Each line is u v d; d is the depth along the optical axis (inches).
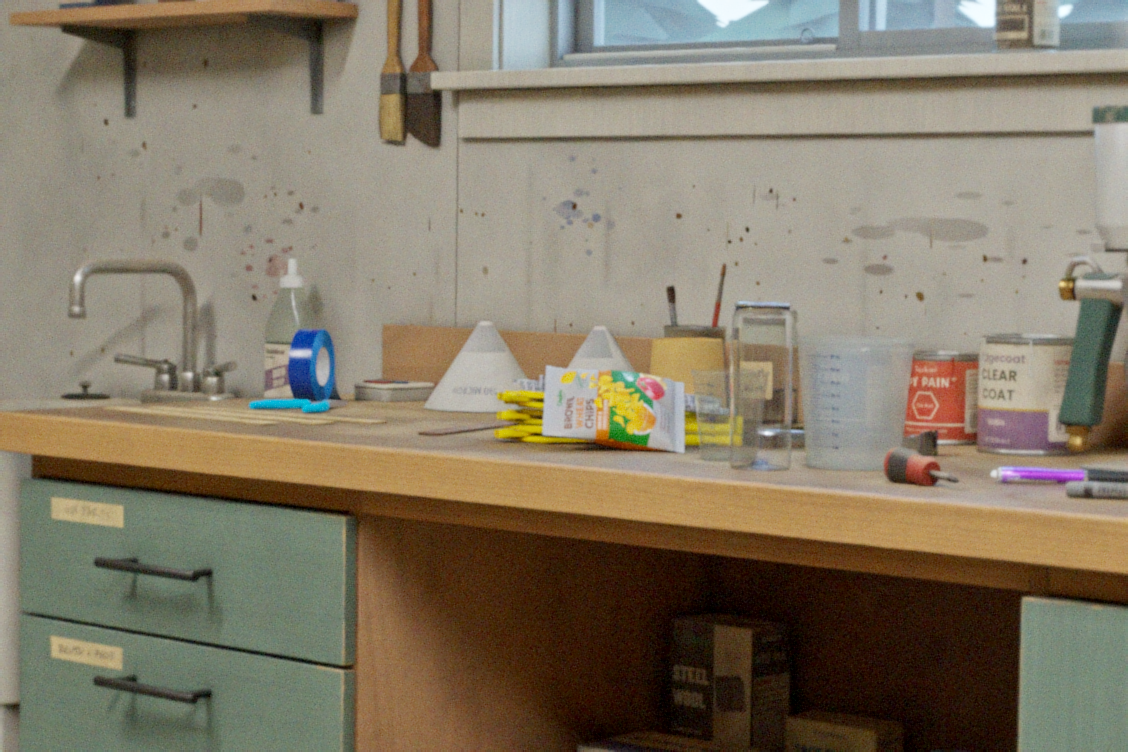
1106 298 106.19
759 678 127.70
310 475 115.22
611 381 113.92
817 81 128.93
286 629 118.20
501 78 140.49
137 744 125.04
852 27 132.71
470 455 110.06
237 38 156.30
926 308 125.88
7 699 135.55
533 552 124.02
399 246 148.24
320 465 114.80
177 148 160.03
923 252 125.89
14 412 129.61
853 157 128.31
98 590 126.55
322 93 151.73
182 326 156.35
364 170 149.83
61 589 128.35
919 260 126.05
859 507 96.66
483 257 144.16
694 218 134.71
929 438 112.07
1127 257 105.63
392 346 147.82
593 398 113.18
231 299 157.33
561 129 139.58
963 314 124.56
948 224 124.94
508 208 142.87
